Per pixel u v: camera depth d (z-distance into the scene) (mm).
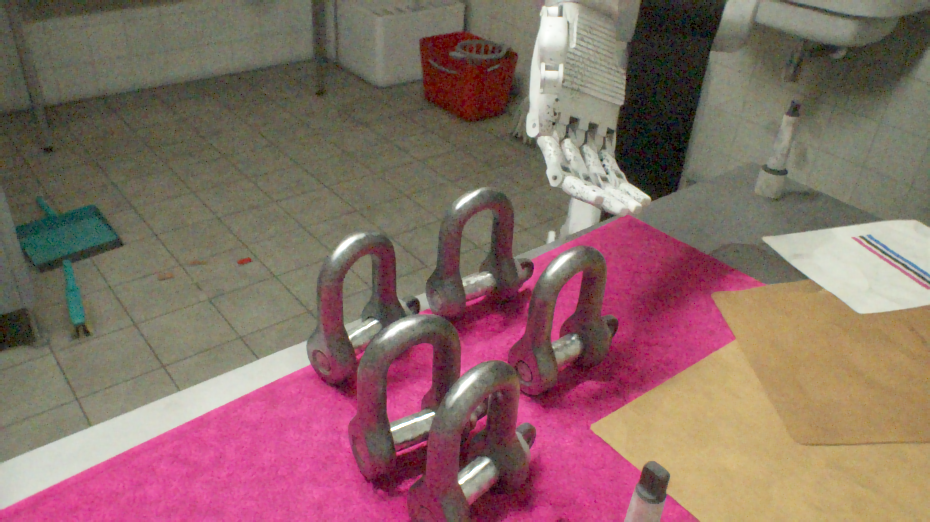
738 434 530
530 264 641
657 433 526
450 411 391
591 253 511
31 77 2618
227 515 450
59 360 1860
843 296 679
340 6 3526
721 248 748
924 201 2262
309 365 563
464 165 2887
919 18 2124
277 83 3470
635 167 1151
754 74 2568
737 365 592
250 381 552
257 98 3309
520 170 2881
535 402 545
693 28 1030
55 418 1703
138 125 3006
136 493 459
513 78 3523
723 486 490
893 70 2219
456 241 572
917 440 530
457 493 420
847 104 2353
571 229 1222
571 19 539
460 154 2965
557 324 623
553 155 522
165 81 3363
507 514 463
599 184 538
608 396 555
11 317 1984
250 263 2257
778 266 726
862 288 696
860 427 538
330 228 2449
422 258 2336
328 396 538
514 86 3534
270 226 2437
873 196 2377
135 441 498
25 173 2628
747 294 669
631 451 509
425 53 3274
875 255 751
